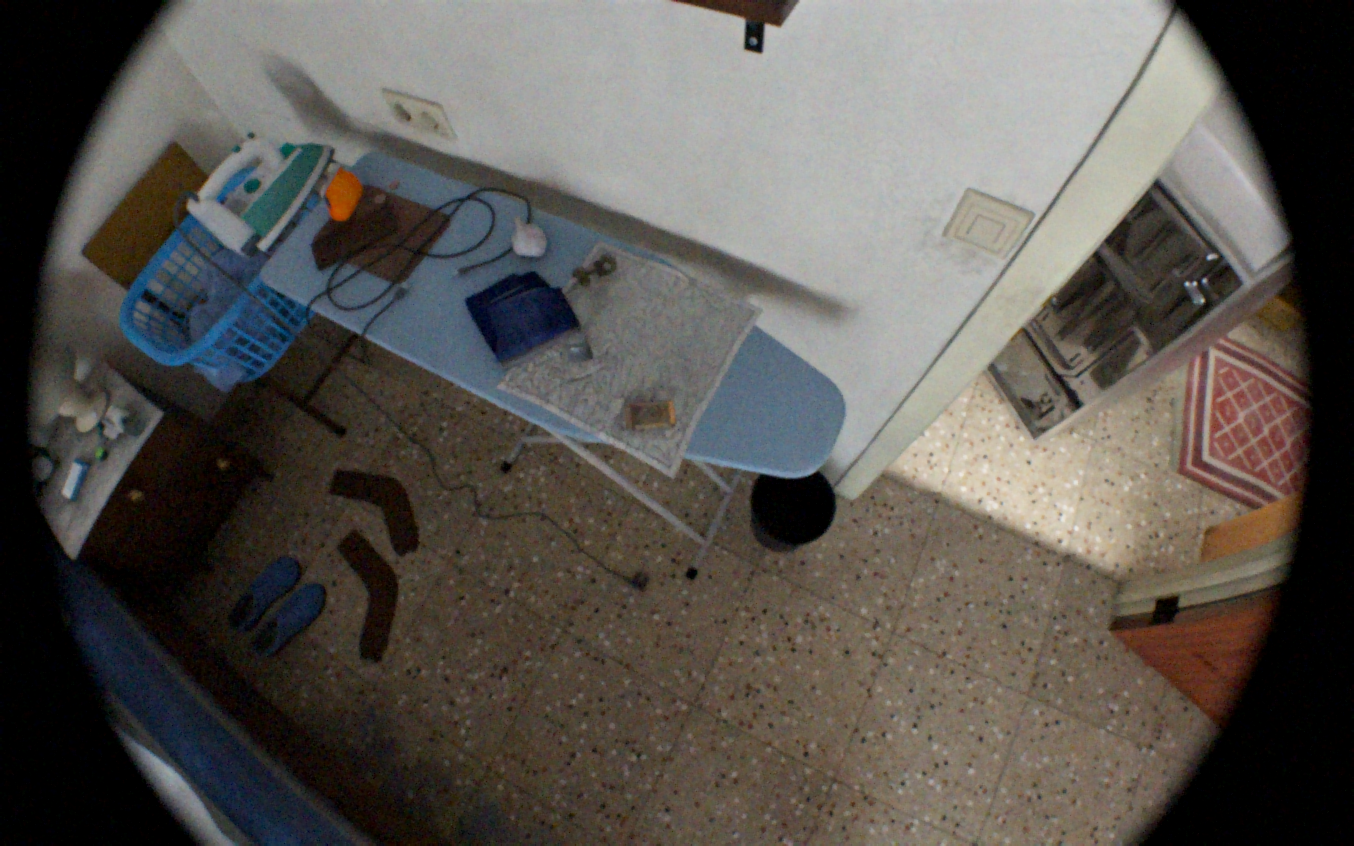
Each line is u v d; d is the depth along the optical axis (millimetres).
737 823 1302
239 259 1308
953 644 1436
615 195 933
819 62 563
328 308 911
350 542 1632
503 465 1685
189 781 918
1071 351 1346
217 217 884
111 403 1256
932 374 912
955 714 1367
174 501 1368
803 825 1290
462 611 1547
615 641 1495
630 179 879
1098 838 1199
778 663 1449
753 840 1284
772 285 939
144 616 1231
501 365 835
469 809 1342
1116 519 1531
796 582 1528
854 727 1374
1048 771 1288
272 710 1235
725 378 815
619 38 654
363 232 960
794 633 1476
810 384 804
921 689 1398
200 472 1418
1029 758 1306
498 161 1009
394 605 1556
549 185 1000
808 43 551
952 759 1324
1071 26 411
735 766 1356
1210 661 1146
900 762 1332
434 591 1573
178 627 1301
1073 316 1301
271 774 1035
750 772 1348
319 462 1753
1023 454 1629
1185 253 957
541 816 1330
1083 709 1339
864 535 1567
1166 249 996
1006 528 1547
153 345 1165
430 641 1518
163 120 1250
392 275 926
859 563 1538
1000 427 1668
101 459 1184
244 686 1255
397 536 1633
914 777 1315
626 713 1421
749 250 889
